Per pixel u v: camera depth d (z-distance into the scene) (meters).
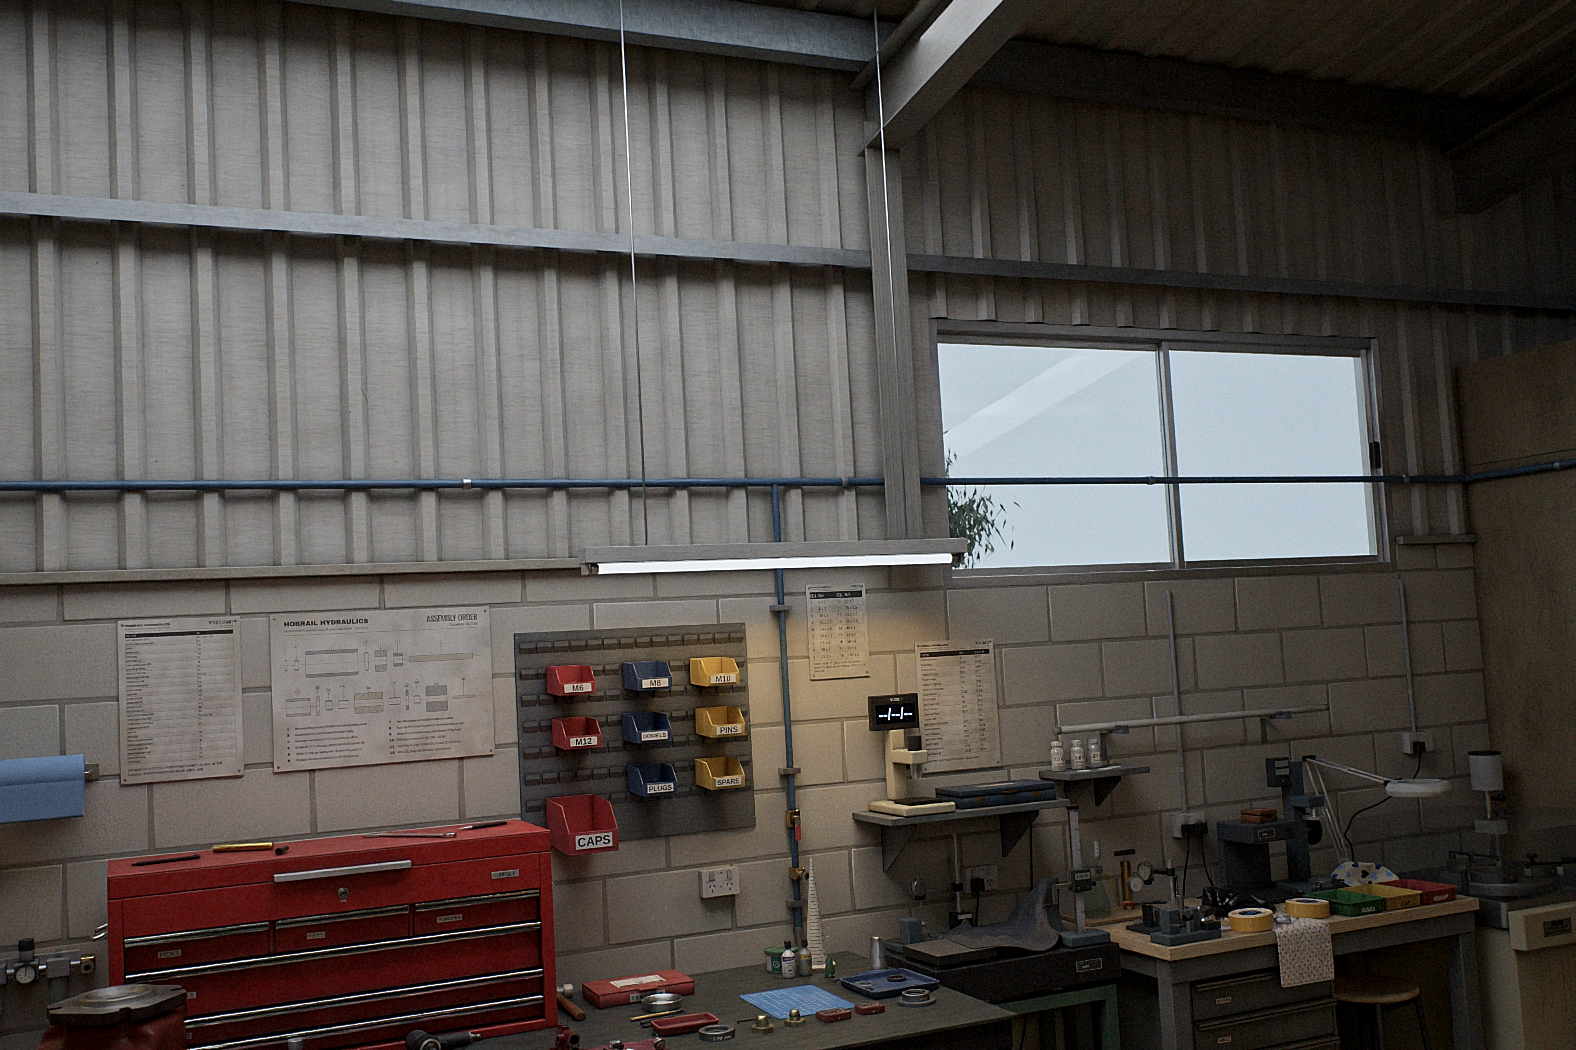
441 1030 3.701
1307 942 4.514
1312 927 4.532
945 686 4.802
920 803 4.463
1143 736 5.110
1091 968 4.386
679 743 4.410
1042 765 4.934
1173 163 5.394
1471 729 5.739
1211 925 4.414
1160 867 5.090
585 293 4.431
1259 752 5.308
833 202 4.777
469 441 4.248
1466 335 5.925
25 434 3.785
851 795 4.637
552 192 4.395
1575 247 6.231
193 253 3.977
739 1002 3.946
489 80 4.369
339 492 4.088
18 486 3.731
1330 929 4.569
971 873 4.746
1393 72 5.572
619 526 4.384
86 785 3.767
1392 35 5.297
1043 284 5.112
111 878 3.404
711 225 4.620
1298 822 5.154
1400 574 5.663
